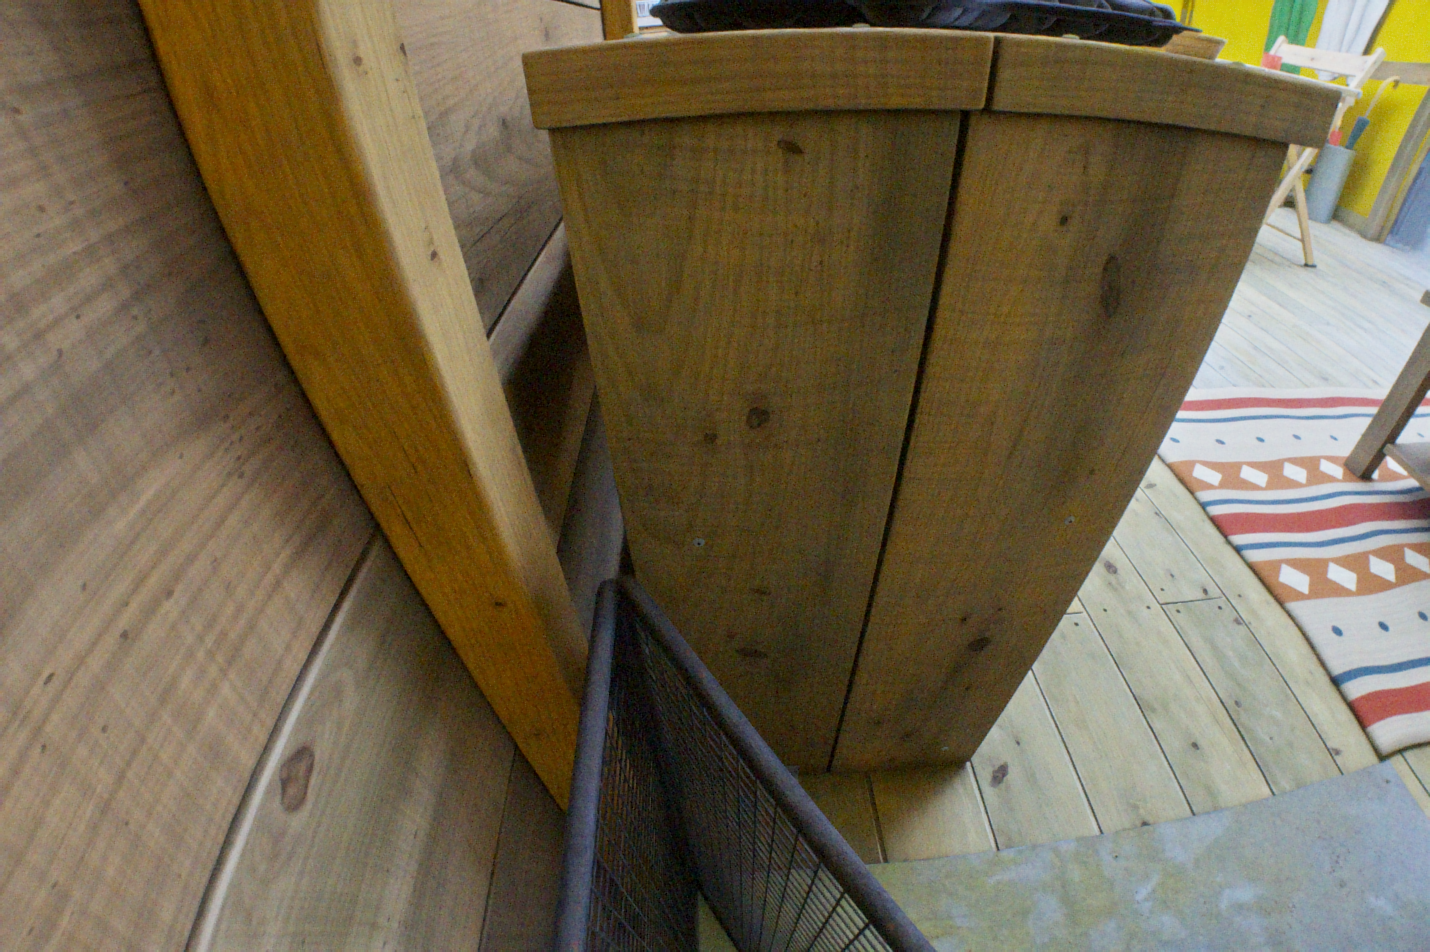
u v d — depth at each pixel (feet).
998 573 1.492
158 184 0.389
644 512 1.314
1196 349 1.042
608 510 2.371
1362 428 3.900
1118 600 2.918
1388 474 3.462
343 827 0.591
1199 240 0.894
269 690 0.510
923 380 1.098
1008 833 2.117
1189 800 2.105
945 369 1.077
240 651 0.478
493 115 1.186
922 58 0.703
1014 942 1.808
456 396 0.615
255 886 0.447
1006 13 0.836
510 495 0.771
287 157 0.425
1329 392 4.292
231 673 0.464
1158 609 2.849
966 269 0.945
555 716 1.058
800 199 0.869
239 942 0.411
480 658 0.922
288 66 0.378
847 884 0.514
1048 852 2.028
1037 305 0.988
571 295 1.899
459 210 1.013
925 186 0.854
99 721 0.328
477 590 0.804
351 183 0.444
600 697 0.680
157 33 0.343
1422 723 2.078
